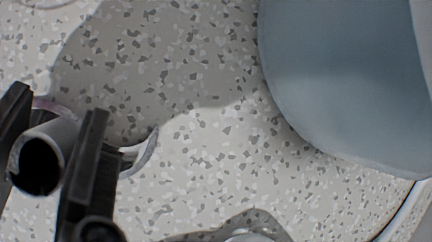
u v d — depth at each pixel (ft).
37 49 0.353
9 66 0.344
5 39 0.339
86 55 0.371
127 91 0.388
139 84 0.390
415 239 0.611
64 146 0.263
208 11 0.403
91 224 0.213
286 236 0.462
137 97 0.391
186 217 0.420
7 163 0.251
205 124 0.415
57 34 0.358
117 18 0.376
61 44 0.361
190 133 0.412
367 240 0.511
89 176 0.232
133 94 0.390
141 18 0.383
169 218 0.414
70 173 0.230
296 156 0.452
